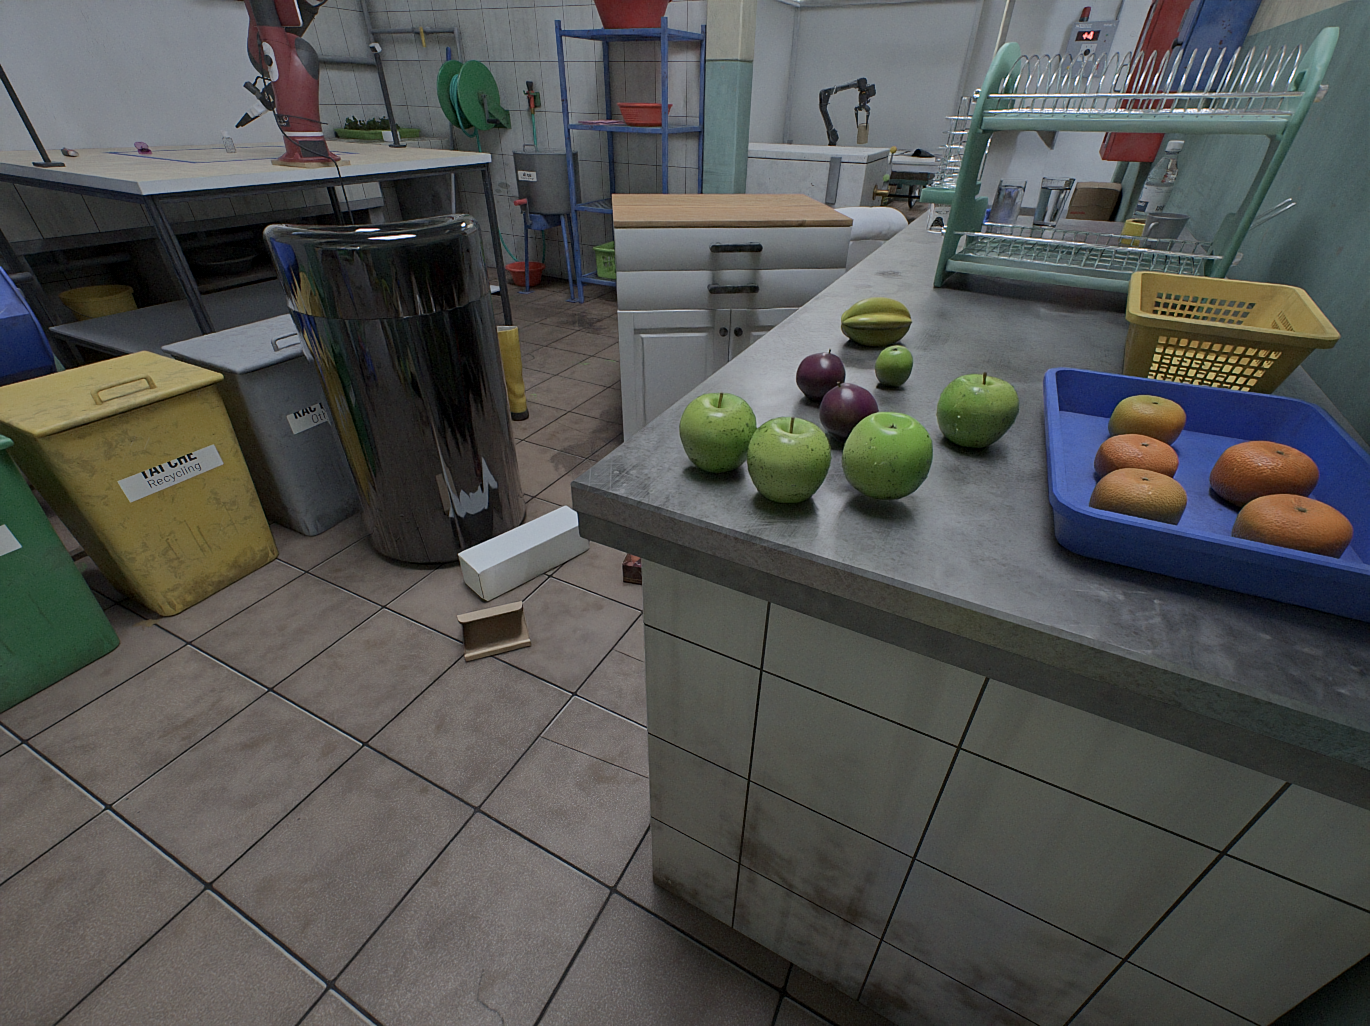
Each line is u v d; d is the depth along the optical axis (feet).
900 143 17.926
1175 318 2.368
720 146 11.468
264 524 5.579
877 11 16.762
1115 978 2.110
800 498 1.820
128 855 3.571
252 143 10.383
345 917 3.305
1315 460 1.982
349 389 4.710
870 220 9.030
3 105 8.040
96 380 4.709
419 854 3.571
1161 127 3.146
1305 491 1.752
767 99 17.466
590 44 11.801
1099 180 17.167
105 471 4.432
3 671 4.289
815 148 12.372
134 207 9.622
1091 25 15.667
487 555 5.303
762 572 1.775
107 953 3.181
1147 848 1.789
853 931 2.732
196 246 11.324
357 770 4.004
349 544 5.982
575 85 12.308
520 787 3.913
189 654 4.810
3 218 8.499
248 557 5.534
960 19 16.070
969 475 2.024
